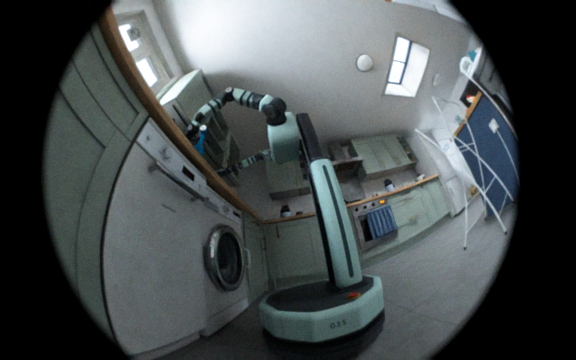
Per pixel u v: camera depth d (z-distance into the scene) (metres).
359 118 2.309
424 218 1.406
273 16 0.918
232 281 0.707
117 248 0.161
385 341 0.153
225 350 0.238
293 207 2.462
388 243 1.398
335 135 2.653
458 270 0.212
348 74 1.587
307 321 0.248
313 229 1.693
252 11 0.836
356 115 2.247
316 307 0.307
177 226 0.429
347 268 0.430
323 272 1.448
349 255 0.456
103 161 0.174
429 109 1.990
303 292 0.500
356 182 2.510
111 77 0.152
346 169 2.462
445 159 1.643
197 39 0.965
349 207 1.764
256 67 1.449
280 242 1.667
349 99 1.960
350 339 0.192
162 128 0.428
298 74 1.592
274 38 1.155
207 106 0.692
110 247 0.141
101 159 0.167
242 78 1.545
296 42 1.215
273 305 0.376
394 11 0.602
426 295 0.260
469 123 0.454
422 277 0.443
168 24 0.655
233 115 2.011
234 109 1.926
